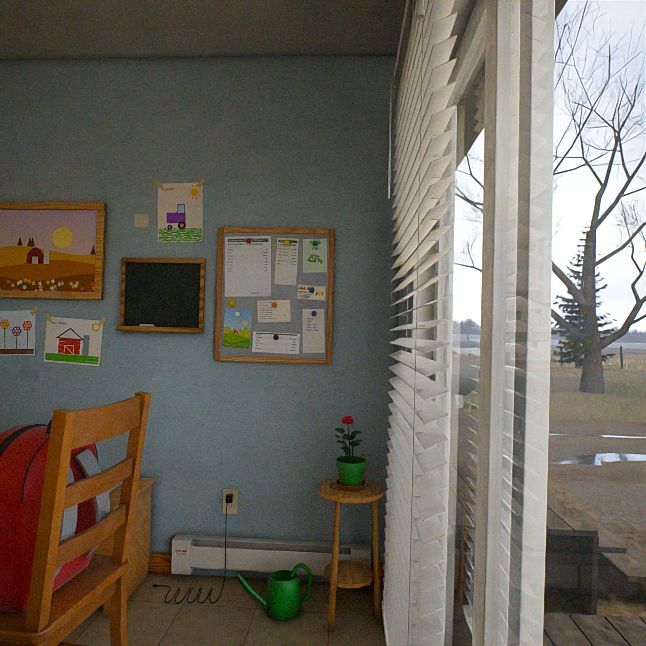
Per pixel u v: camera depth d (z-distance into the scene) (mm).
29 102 2295
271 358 2191
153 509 2227
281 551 2128
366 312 2188
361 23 1976
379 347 2182
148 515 2172
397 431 1425
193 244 2238
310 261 2195
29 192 2287
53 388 2264
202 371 2225
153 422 2234
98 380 2252
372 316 2186
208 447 2218
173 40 2125
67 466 1084
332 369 2192
